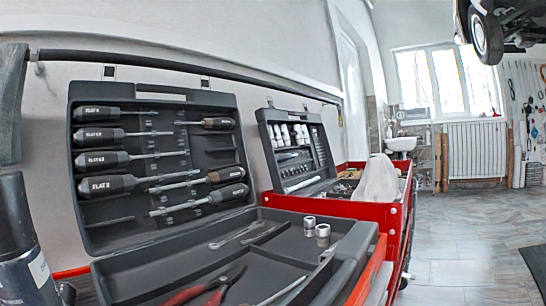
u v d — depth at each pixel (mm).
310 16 1078
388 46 3145
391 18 3014
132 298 189
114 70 329
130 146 358
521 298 360
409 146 2336
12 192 56
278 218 501
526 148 1706
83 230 236
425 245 1393
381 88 2853
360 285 228
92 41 294
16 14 125
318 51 1112
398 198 531
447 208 1991
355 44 2322
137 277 256
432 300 780
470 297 647
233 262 329
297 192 734
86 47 286
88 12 272
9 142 133
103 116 302
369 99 2406
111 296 193
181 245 360
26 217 66
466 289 725
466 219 1570
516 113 1799
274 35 790
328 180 907
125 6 340
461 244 1202
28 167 198
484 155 2197
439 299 762
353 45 2225
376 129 2384
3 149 120
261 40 724
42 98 221
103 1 294
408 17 2815
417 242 1480
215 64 561
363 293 230
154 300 209
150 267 293
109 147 312
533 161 1601
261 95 713
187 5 477
